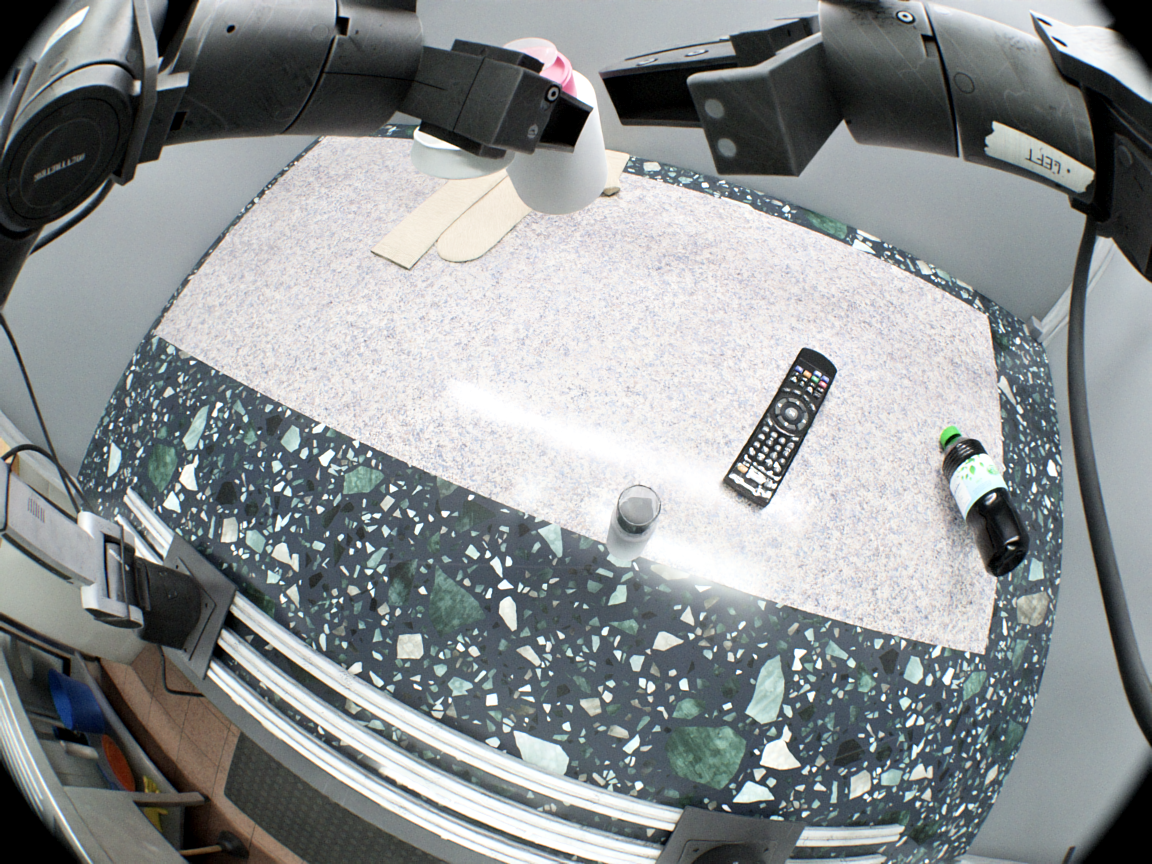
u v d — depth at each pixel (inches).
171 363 22.40
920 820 11.29
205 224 25.67
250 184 28.18
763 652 16.09
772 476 18.22
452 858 12.43
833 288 23.74
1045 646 14.08
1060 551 16.38
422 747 14.58
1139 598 6.54
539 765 14.41
